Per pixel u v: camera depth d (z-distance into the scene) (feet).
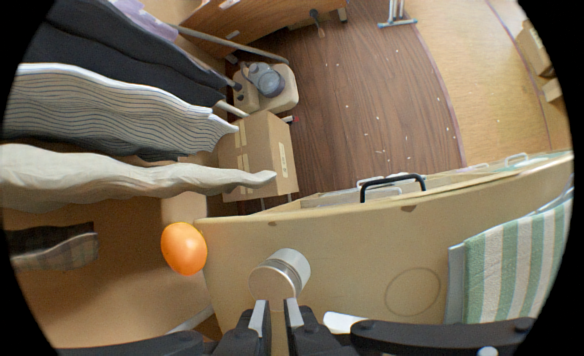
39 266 0.232
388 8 2.568
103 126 0.641
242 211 3.764
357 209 0.546
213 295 0.799
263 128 2.421
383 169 2.796
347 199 1.934
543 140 1.223
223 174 1.100
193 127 1.053
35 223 0.611
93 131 0.607
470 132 2.114
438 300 0.406
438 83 2.326
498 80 1.711
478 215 0.372
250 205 3.811
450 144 2.296
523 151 1.544
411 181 1.838
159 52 0.725
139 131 0.812
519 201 0.291
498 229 0.312
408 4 2.366
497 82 1.731
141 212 1.840
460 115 2.186
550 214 0.187
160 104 0.707
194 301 2.201
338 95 3.095
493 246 0.315
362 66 2.898
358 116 2.959
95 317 0.891
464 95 2.118
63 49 0.293
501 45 1.501
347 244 0.552
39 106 0.279
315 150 3.270
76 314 0.712
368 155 2.917
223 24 2.481
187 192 2.605
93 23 0.352
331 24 3.103
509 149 1.721
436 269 0.424
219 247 0.768
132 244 1.628
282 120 2.927
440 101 2.338
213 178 1.034
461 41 1.987
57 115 0.381
